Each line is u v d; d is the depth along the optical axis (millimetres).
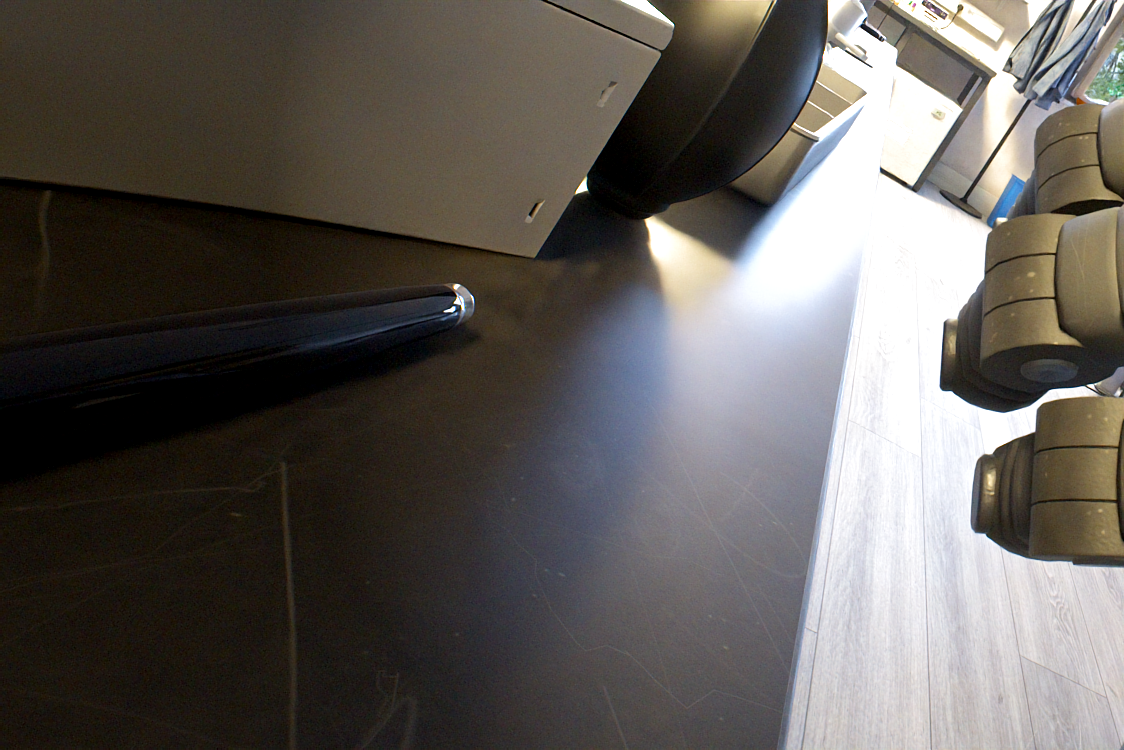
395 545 130
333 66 173
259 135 171
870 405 2295
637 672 135
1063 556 89
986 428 2631
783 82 272
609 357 206
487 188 206
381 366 160
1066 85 5676
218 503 123
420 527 135
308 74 171
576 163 218
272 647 111
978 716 1483
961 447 2402
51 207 157
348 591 121
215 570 116
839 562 1628
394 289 161
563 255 237
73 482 119
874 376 2477
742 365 241
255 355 133
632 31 211
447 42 184
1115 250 94
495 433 162
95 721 100
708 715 136
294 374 140
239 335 131
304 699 108
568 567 145
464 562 134
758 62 263
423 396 160
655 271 261
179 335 126
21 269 144
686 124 261
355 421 146
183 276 155
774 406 232
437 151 194
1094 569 2233
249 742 103
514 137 204
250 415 137
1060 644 1831
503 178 207
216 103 165
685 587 156
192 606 111
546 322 204
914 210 4833
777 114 276
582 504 159
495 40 191
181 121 164
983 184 6119
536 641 129
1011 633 1759
